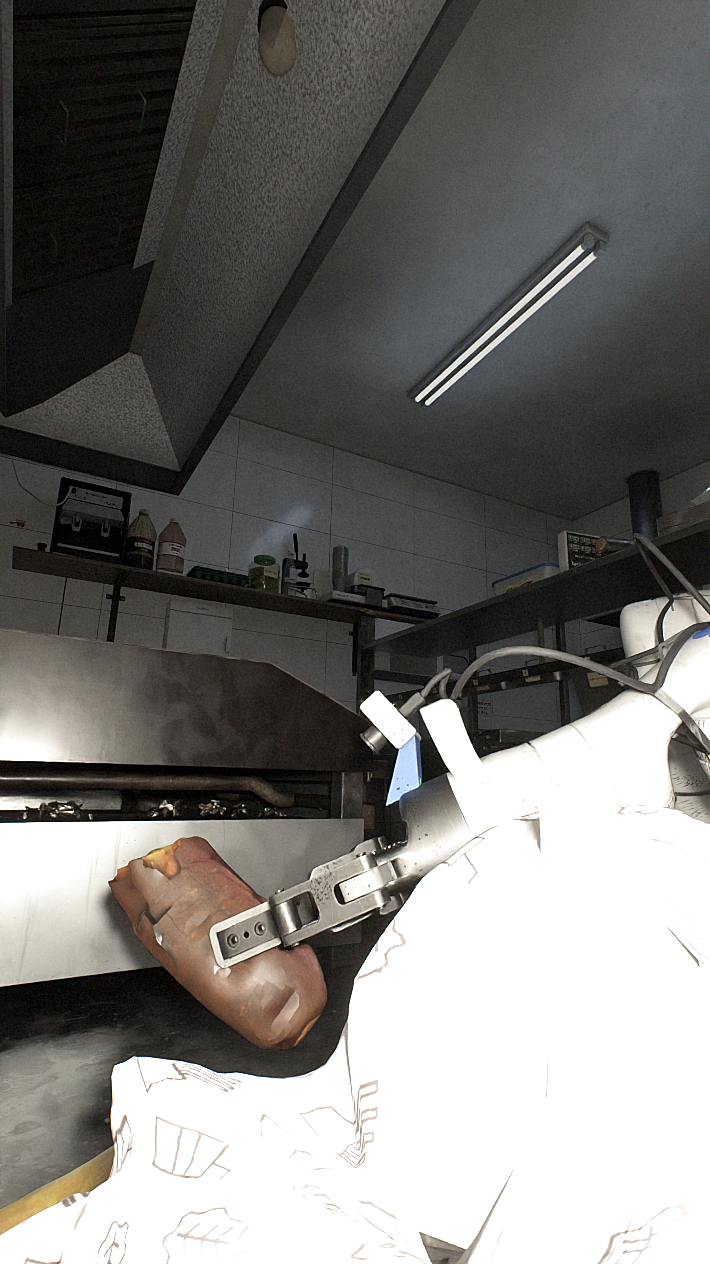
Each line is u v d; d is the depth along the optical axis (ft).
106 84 4.858
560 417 12.152
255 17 4.938
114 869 1.986
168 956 1.126
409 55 4.121
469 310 9.479
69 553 9.481
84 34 4.397
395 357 10.548
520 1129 0.419
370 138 4.246
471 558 14.758
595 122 6.818
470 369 10.809
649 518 13.833
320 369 10.898
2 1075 1.463
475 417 12.207
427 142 7.051
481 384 11.205
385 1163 0.452
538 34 6.054
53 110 4.779
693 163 7.242
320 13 4.491
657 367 10.675
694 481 13.866
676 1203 0.283
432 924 0.555
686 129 6.881
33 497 10.213
